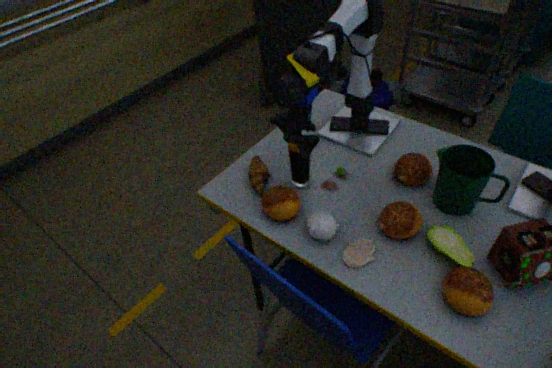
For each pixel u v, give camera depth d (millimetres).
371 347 1125
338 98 1507
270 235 1076
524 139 1439
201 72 3212
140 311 1762
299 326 1664
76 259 1989
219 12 3231
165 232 2071
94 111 2751
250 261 958
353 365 1537
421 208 1104
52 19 2134
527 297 899
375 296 928
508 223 1046
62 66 2454
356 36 1092
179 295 1806
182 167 2418
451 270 915
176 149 2544
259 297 1650
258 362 1571
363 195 1153
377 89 2144
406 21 3603
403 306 906
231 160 2431
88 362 1618
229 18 3342
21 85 2321
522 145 1451
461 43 2193
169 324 1710
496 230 1033
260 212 1136
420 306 903
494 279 936
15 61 2245
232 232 2040
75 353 1648
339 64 2926
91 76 2626
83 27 2452
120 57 2729
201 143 2568
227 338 1649
